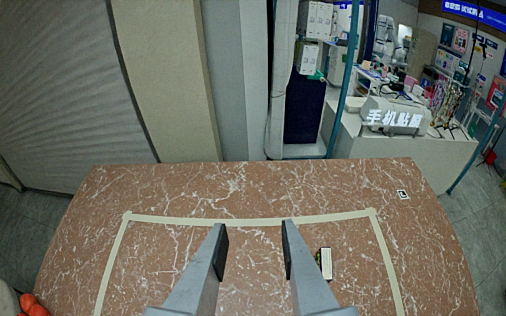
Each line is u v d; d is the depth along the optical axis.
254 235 0.517
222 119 1.058
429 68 2.926
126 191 0.652
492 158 1.487
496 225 0.860
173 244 0.498
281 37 0.674
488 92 1.469
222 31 0.731
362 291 0.358
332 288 0.381
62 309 0.272
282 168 0.709
